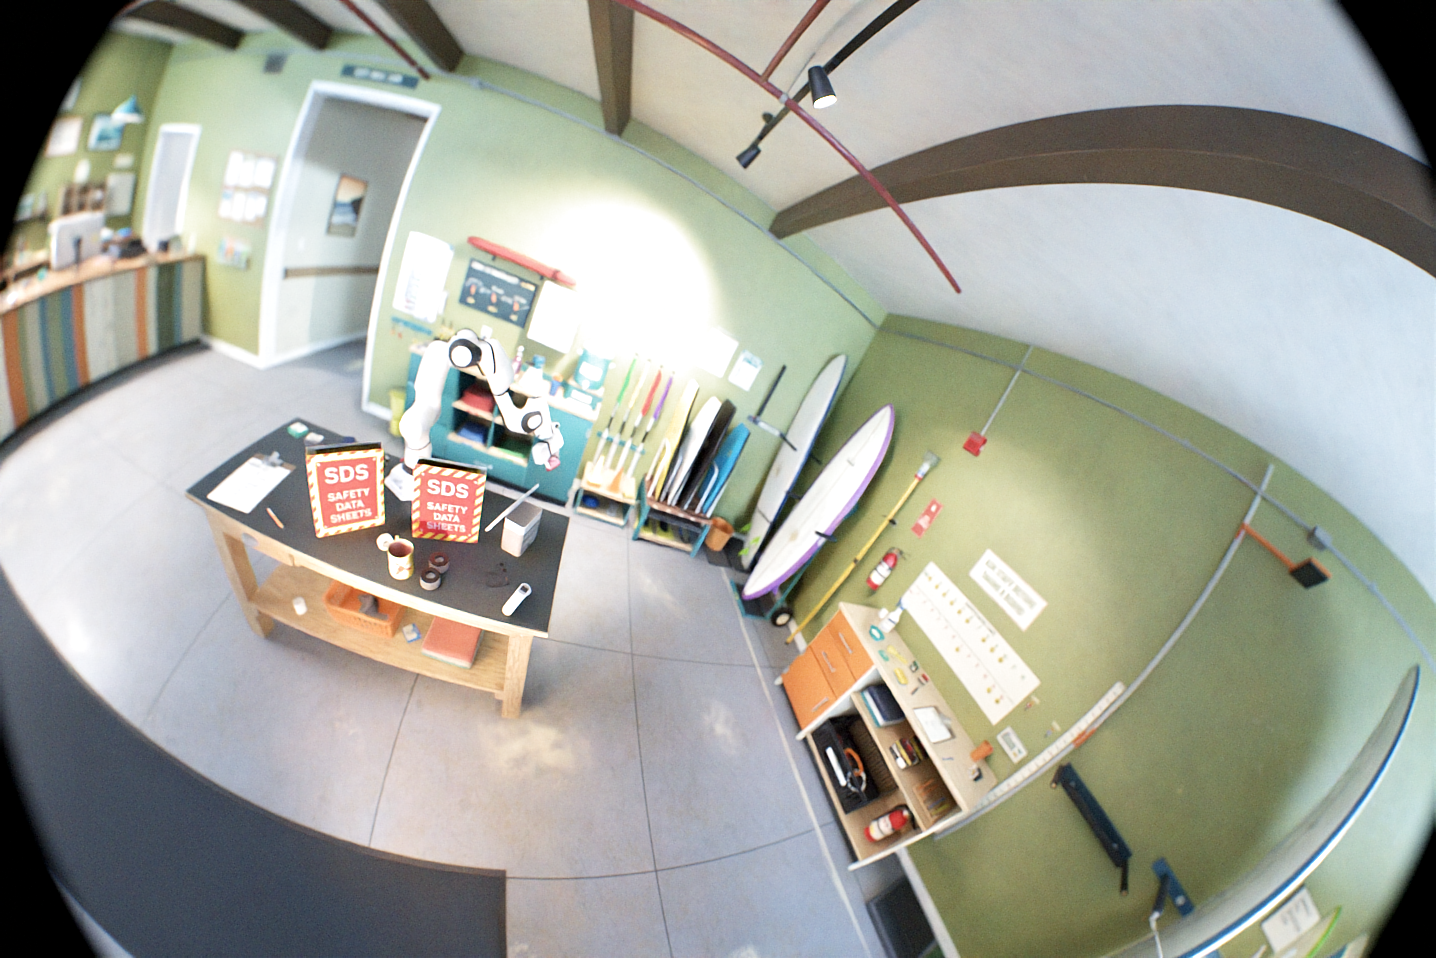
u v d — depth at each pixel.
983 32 0.361
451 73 1.039
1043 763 1.103
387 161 1.819
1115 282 0.802
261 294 1.125
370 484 0.783
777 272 2.723
